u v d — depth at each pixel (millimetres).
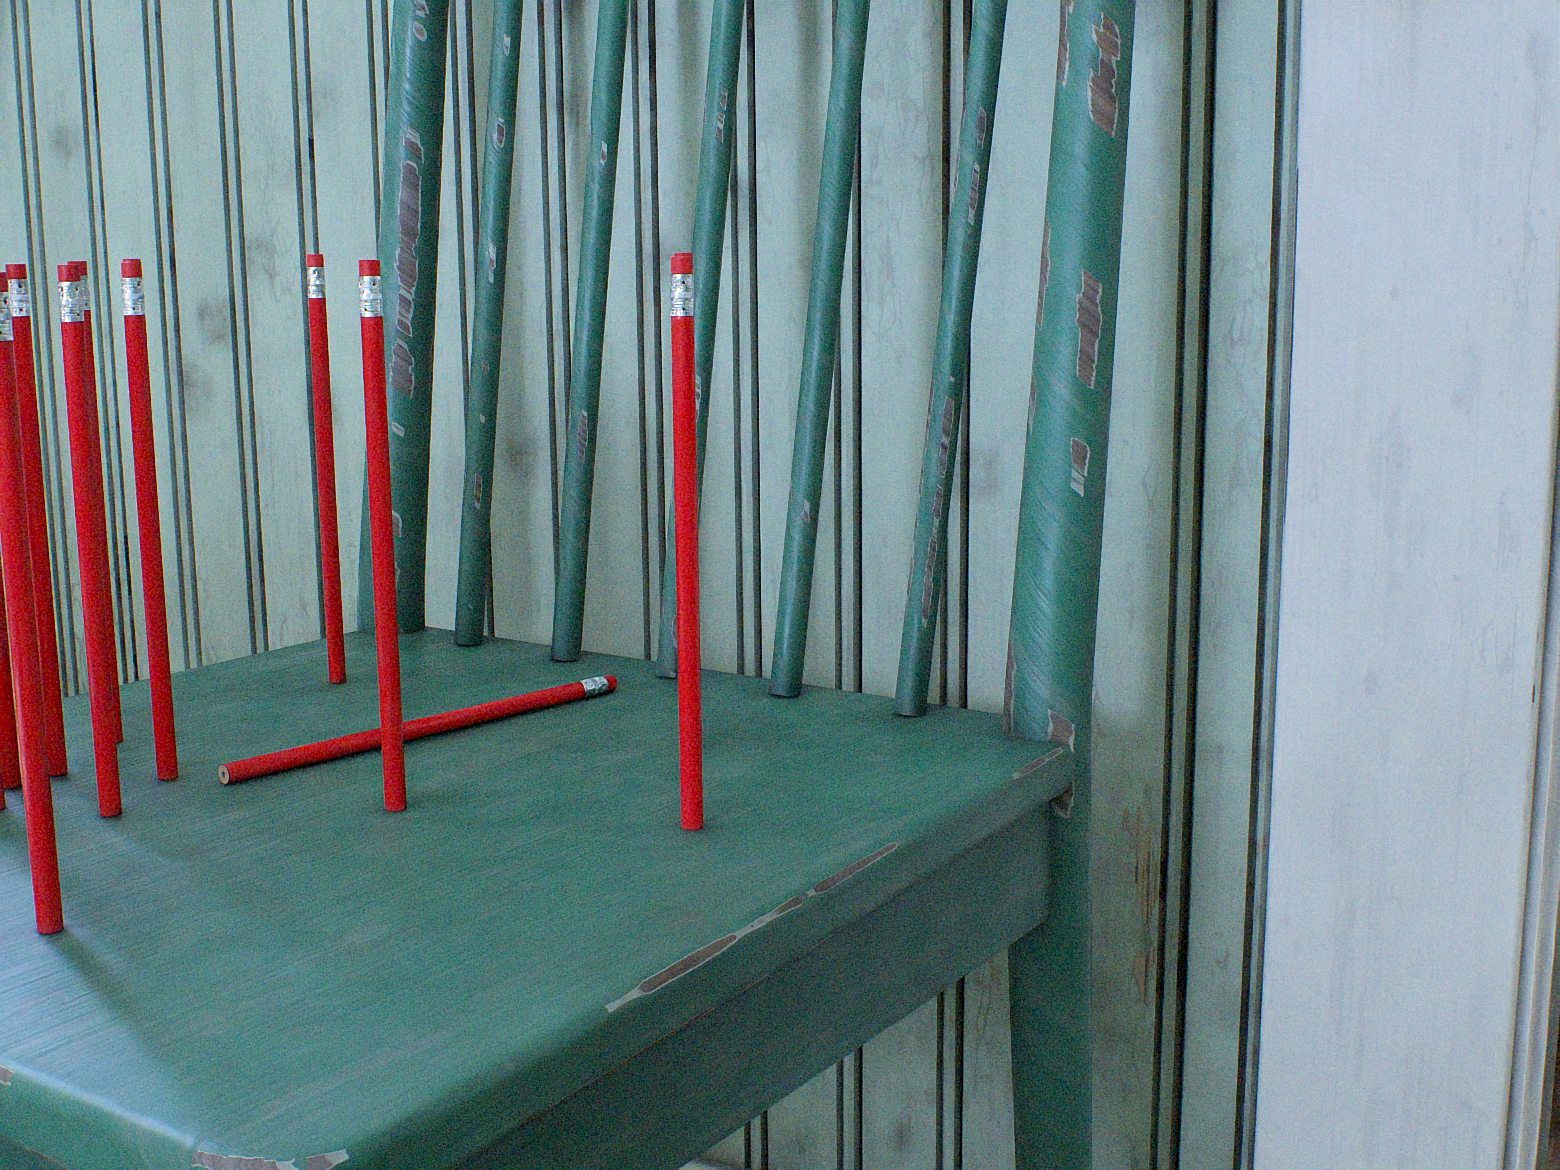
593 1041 484
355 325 1057
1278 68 796
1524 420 762
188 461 1142
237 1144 414
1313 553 813
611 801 664
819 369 801
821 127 900
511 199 992
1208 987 882
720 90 831
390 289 928
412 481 938
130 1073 450
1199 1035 888
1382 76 765
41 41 1139
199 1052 461
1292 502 814
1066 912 754
